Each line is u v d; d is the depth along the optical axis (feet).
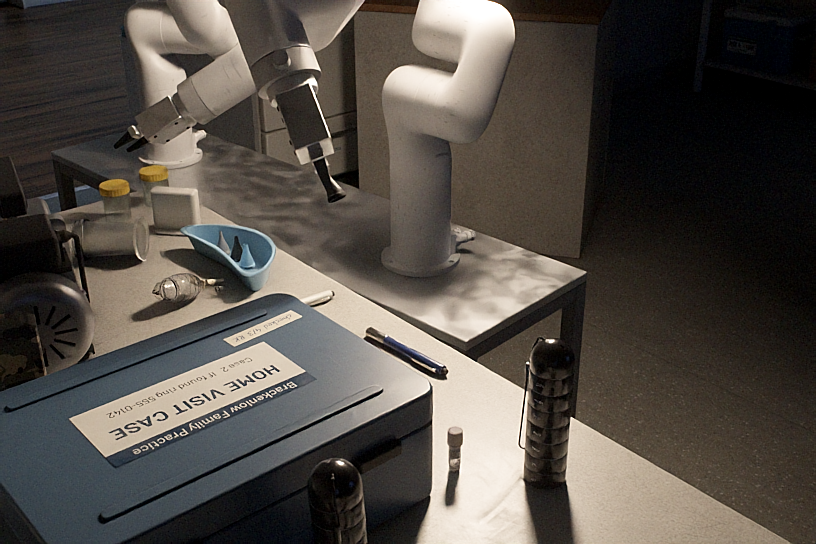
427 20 4.638
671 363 8.776
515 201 10.603
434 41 4.634
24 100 16.035
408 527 3.012
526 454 3.160
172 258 4.704
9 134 14.508
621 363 8.779
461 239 5.221
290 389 2.956
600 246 10.959
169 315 4.206
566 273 5.068
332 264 5.175
